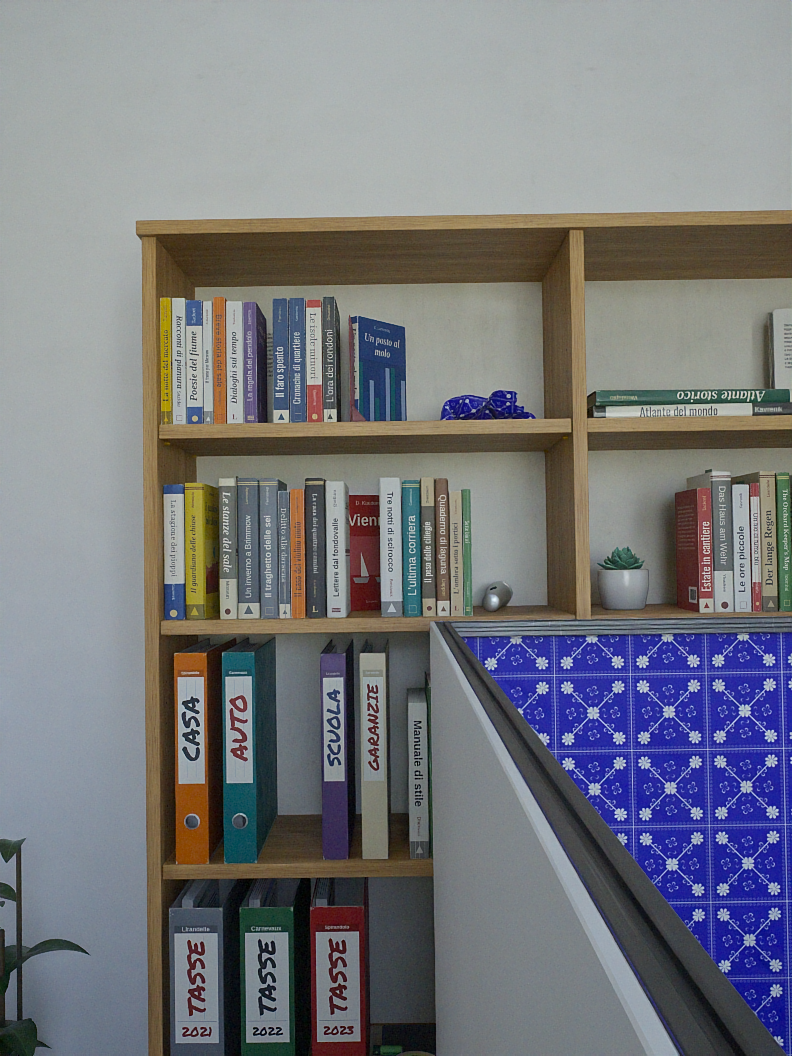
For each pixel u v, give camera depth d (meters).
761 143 1.877
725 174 1.876
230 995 1.559
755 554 1.560
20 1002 1.638
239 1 1.891
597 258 1.707
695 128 1.879
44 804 1.855
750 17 1.883
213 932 1.506
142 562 1.865
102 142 1.886
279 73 1.887
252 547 1.569
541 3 1.887
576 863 0.303
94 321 1.877
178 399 1.573
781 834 1.355
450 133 1.882
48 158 1.886
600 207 1.876
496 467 1.843
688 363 1.846
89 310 1.878
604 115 1.881
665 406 1.576
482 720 0.561
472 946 0.644
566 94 1.882
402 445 1.704
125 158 1.885
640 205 1.876
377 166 1.881
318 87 1.886
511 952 0.418
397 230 1.544
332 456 1.846
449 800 0.907
